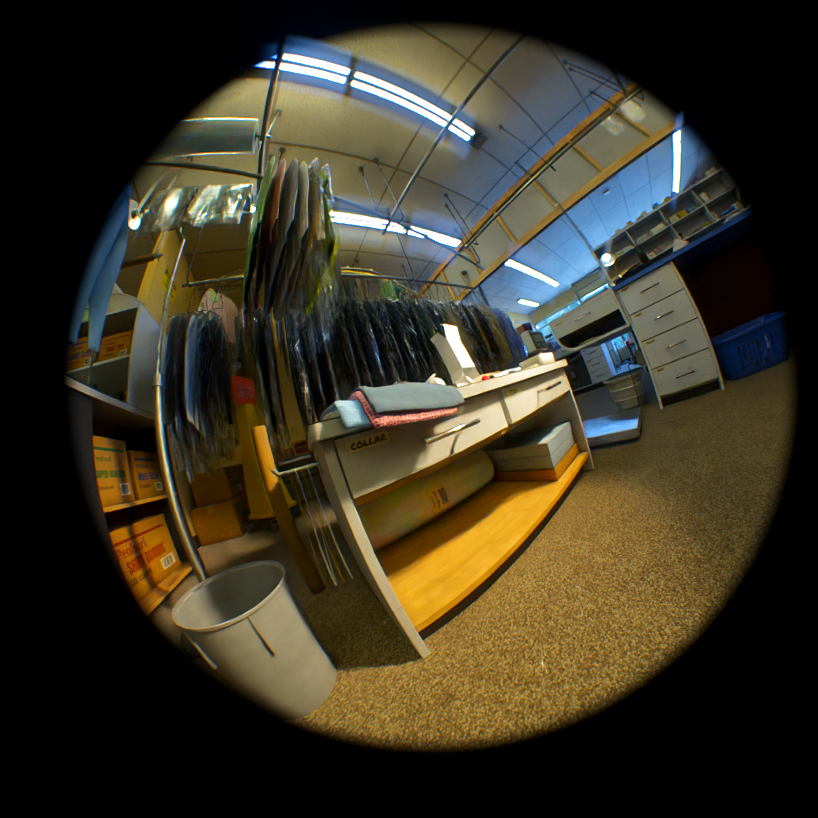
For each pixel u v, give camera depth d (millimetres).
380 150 1296
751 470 200
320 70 451
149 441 630
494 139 1359
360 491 314
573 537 463
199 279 1620
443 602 319
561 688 109
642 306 950
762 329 384
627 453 745
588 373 3076
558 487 632
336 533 1013
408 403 339
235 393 1378
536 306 6693
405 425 393
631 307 1008
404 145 1306
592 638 170
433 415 365
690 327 735
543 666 160
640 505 423
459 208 2274
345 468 314
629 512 427
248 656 113
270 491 546
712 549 158
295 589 514
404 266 3145
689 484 352
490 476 877
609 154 976
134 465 434
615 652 124
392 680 190
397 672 208
